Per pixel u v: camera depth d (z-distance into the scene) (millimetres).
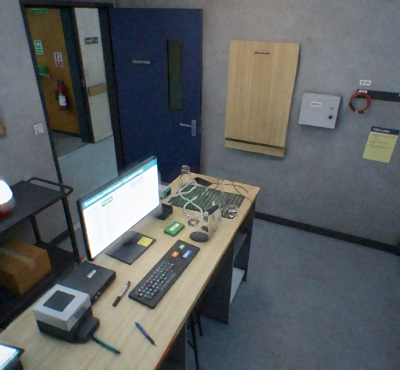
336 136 2801
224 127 3218
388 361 2075
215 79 3042
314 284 2660
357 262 2906
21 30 2303
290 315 2382
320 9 2451
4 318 2075
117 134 3723
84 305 1200
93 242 1379
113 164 4697
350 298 2534
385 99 2521
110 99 3547
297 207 3258
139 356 1131
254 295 2546
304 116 2752
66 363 1105
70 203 3725
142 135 3510
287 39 2636
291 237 3218
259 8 2624
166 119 3289
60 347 1157
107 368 1092
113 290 1398
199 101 3046
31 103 2501
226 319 2280
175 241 1705
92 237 1366
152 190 1703
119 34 3098
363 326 2307
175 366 1516
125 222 1554
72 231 2490
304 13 2506
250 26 2712
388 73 2443
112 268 1518
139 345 1169
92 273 1430
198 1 2803
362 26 2386
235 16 2728
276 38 2667
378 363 2062
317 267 2840
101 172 4457
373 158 2750
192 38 2813
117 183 1429
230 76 2892
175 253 1587
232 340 2192
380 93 2518
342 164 2883
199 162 3373
